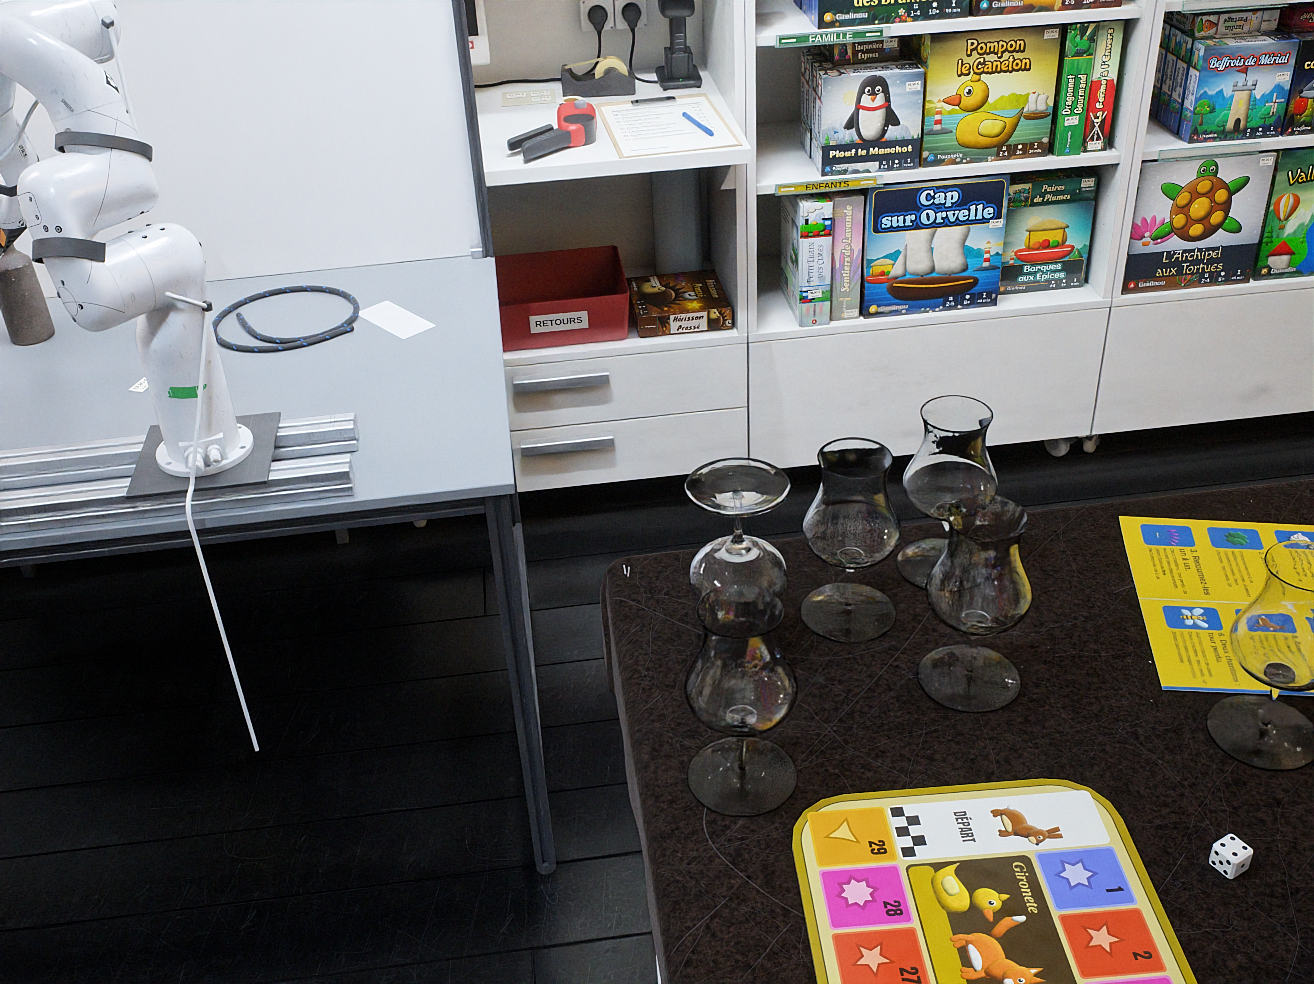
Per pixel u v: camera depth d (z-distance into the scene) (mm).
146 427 1922
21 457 1788
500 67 2822
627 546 2945
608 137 2501
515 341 2774
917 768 800
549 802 2323
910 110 2610
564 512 3070
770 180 2664
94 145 1523
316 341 2114
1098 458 3156
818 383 2893
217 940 2106
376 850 2249
